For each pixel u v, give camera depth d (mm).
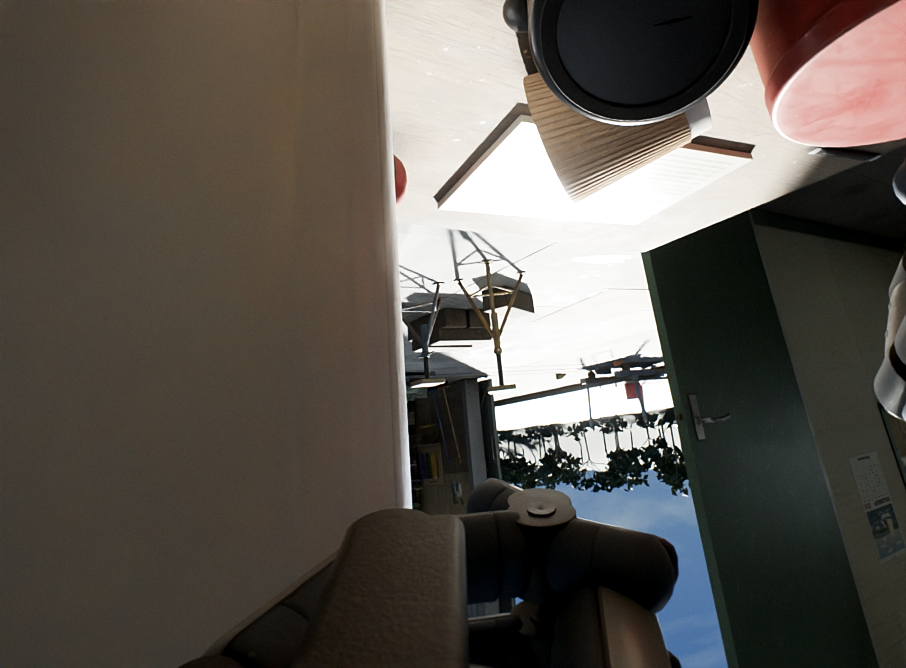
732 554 1868
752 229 2728
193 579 142
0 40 166
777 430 2266
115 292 157
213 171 181
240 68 198
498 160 559
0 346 141
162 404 152
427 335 3860
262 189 186
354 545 64
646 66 282
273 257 180
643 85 289
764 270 2658
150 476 146
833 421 2834
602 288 4539
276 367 169
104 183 165
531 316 5285
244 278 174
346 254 197
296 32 214
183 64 189
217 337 164
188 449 151
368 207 213
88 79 173
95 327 152
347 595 54
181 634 138
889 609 2551
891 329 164
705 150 595
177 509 146
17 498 133
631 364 10815
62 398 143
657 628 111
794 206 3175
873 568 2591
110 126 171
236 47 200
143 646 134
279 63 206
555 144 391
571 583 121
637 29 271
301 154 197
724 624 1766
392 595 54
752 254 2643
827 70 321
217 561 146
